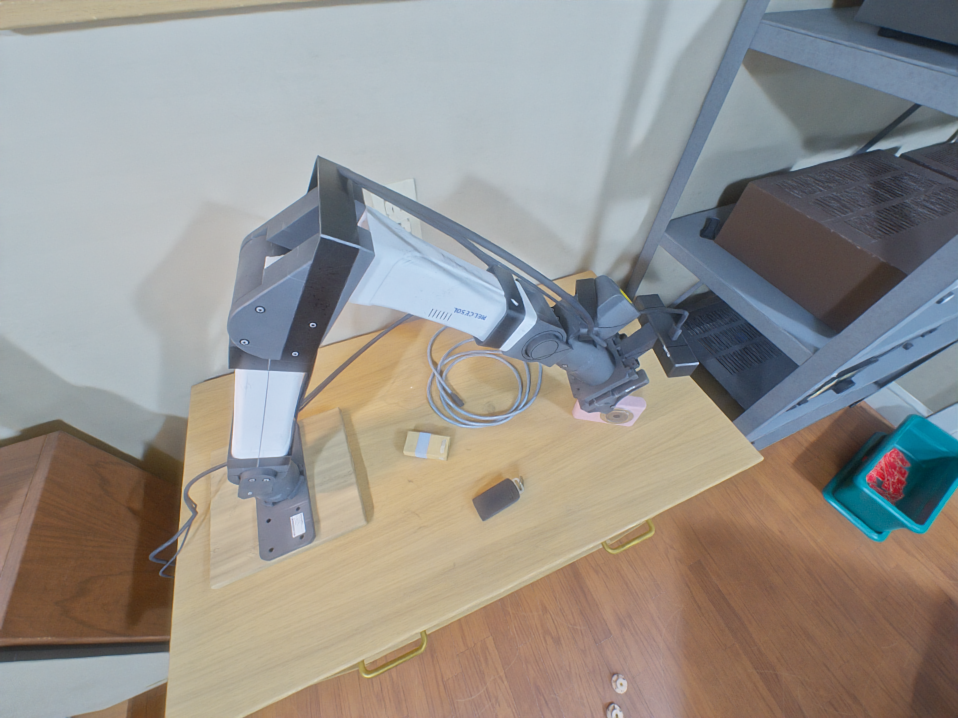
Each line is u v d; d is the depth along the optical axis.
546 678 1.028
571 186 0.683
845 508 1.294
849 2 0.613
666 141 0.689
